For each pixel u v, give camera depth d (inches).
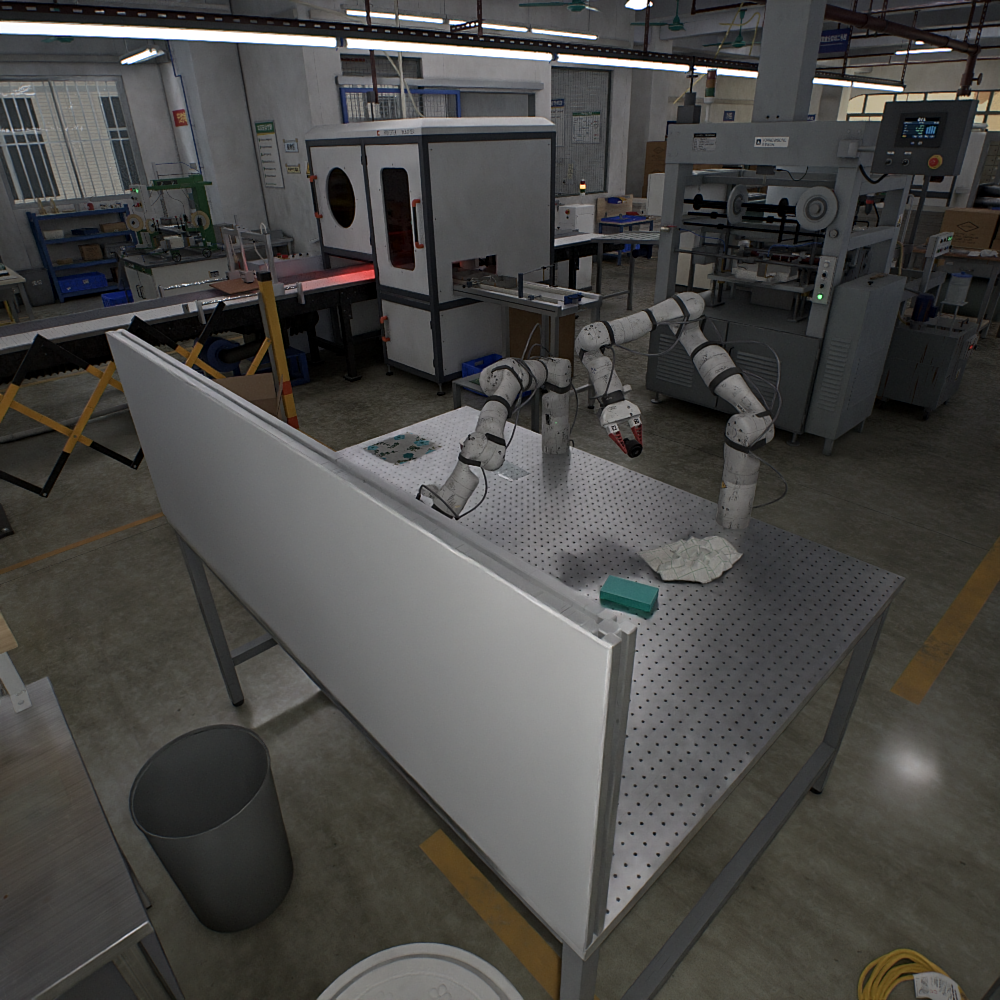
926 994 58.69
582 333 70.24
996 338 243.47
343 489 36.02
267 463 43.74
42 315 320.74
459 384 160.07
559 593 26.74
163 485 71.71
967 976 60.14
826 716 88.57
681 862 71.36
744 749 46.00
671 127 156.72
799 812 76.13
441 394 202.06
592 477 82.95
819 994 59.53
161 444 65.36
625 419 70.71
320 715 91.32
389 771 82.92
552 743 29.08
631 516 74.35
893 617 106.00
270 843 64.02
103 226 347.53
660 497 78.00
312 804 78.95
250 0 260.71
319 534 41.22
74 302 345.54
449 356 199.33
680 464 156.74
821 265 141.95
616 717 26.87
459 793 39.40
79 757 47.64
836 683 93.80
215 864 59.30
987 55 561.93
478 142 179.19
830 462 155.67
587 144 400.83
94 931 36.75
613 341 70.83
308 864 72.26
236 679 91.17
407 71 446.35
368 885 70.06
